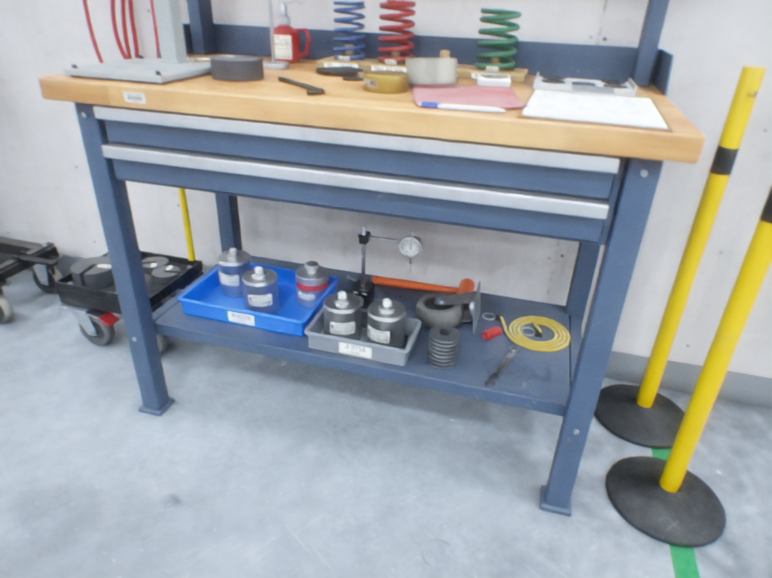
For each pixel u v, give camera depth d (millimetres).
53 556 1120
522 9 1324
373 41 1423
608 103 1002
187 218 1758
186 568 1107
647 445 1444
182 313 1465
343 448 1410
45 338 1796
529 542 1186
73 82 1059
